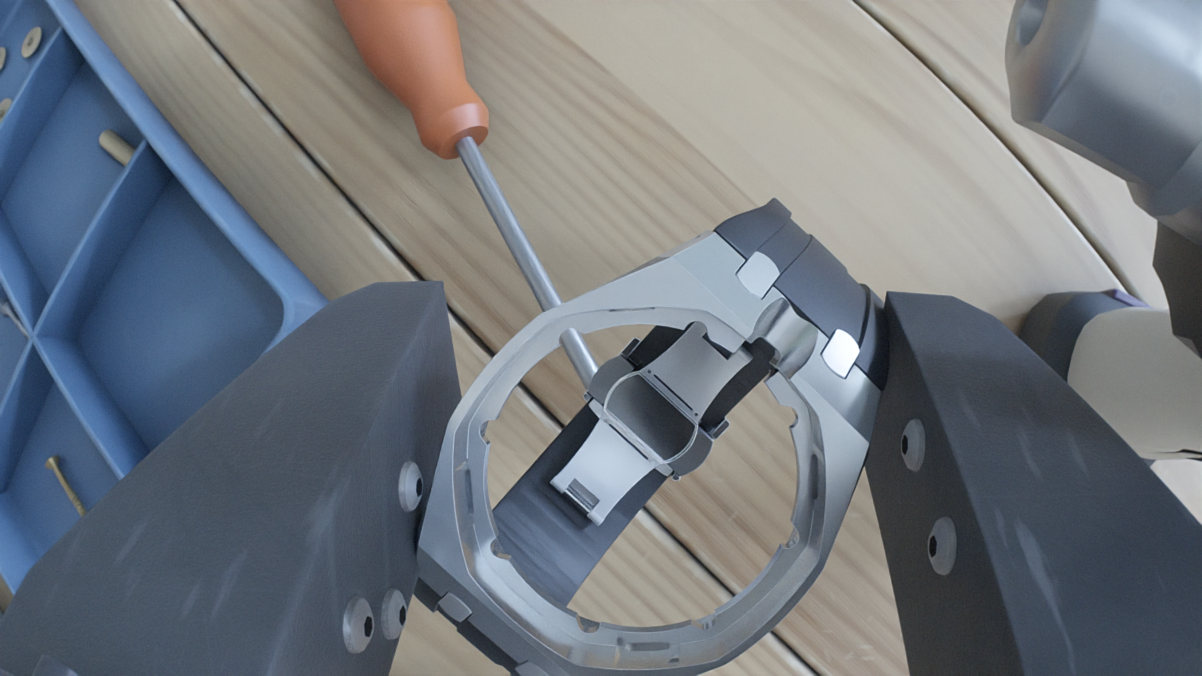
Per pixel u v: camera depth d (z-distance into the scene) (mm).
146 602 54
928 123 209
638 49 219
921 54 211
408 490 83
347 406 77
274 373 83
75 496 229
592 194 219
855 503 208
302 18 232
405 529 85
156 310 231
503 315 220
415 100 202
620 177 218
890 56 211
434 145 203
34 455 237
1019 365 81
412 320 91
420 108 201
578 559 139
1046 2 53
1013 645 50
